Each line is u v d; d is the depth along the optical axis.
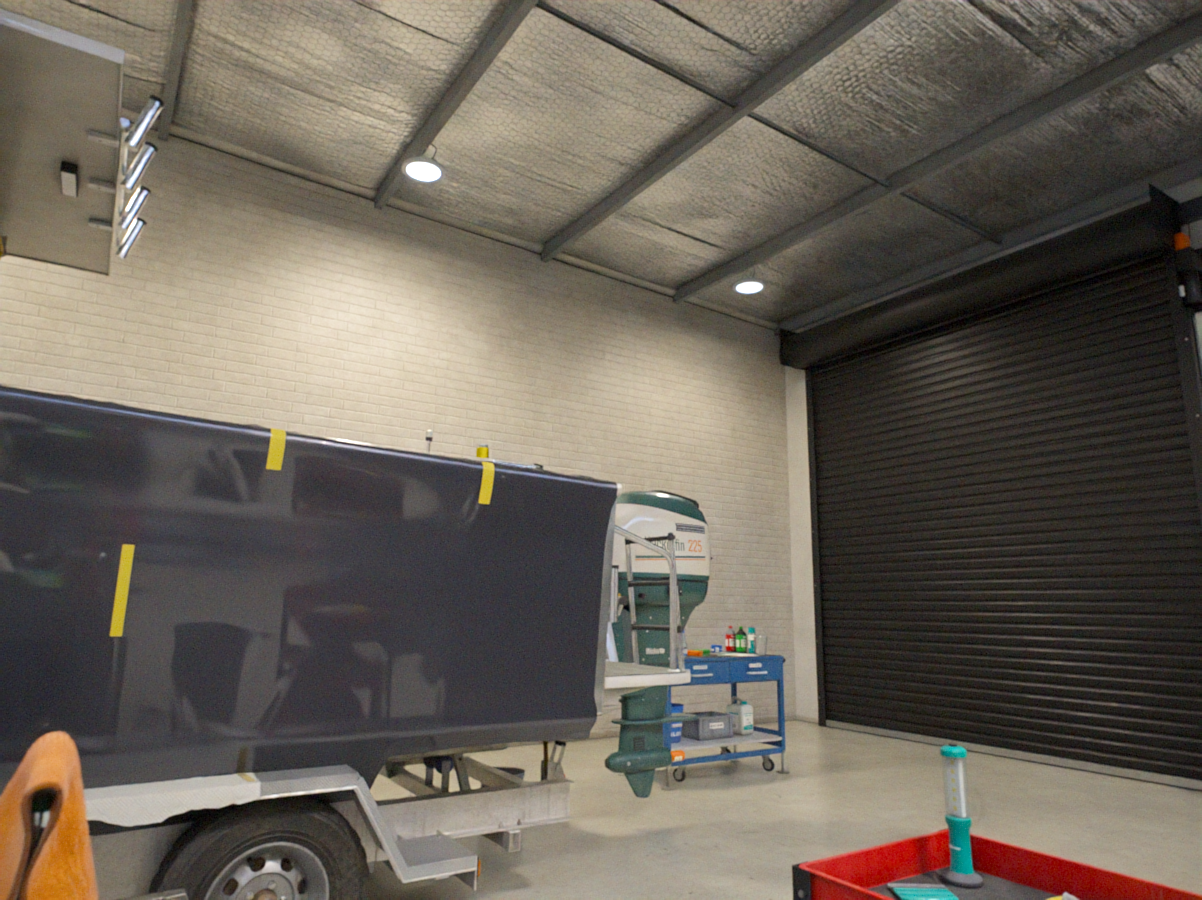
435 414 7.141
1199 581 5.843
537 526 3.053
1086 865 1.357
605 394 8.244
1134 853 4.170
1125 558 6.281
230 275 6.345
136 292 5.947
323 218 6.852
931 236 7.418
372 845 2.823
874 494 8.405
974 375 7.597
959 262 7.766
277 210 6.640
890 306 8.035
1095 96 5.487
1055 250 6.654
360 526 2.673
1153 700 5.998
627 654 4.480
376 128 6.152
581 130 6.059
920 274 8.135
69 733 2.195
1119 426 6.439
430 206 7.331
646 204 7.136
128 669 2.280
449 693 2.821
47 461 2.184
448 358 7.303
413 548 2.774
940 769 6.318
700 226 7.467
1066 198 6.747
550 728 3.058
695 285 8.660
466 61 5.407
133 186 3.353
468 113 5.950
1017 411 7.184
